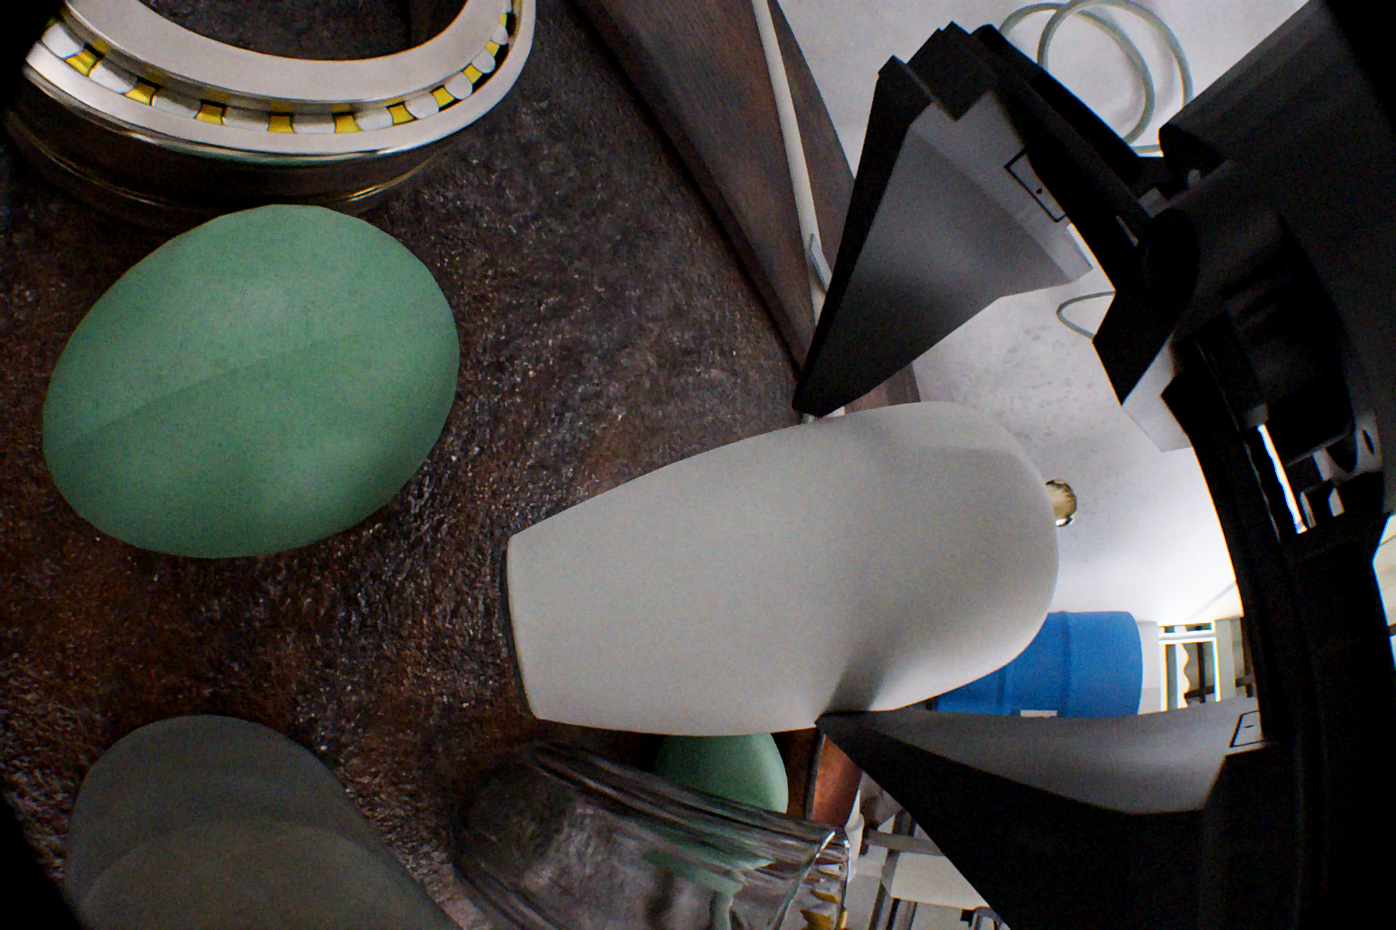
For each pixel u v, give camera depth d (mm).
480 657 128
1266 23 186
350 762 89
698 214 254
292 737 79
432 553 120
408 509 115
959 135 64
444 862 103
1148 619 1784
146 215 52
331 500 59
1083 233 58
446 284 127
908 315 98
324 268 52
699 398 242
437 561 121
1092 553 1360
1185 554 1194
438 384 74
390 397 62
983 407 947
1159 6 257
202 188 53
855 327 101
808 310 345
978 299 94
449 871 103
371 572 104
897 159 70
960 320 100
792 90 394
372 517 106
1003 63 55
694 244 248
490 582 135
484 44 93
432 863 100
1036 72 66
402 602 110
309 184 70
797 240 341
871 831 532
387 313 60
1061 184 63
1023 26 360
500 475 141
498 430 142
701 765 161
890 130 71
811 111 445
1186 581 1354
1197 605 1519
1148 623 1815
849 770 335
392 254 65
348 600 98
